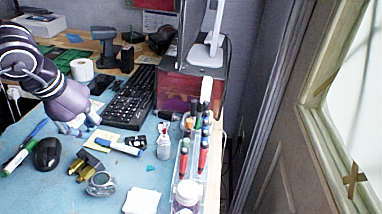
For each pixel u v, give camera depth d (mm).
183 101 849
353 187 448
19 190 573
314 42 700
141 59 1210
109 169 649
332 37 613
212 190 631
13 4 1523
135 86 965
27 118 777
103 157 680
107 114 801
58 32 1412
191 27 645
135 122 777
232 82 1643
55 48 1240
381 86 406
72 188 591
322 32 626
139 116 804
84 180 605
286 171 787
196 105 702
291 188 728
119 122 774
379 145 386
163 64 822
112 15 1493
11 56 356
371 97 427
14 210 533
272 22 1122
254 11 1393
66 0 1474
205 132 536
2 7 1541
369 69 444
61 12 1517
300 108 699
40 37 1351
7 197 556
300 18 769
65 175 619
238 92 1678
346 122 480
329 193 484
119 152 701
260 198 1024
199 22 708
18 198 556
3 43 346
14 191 569
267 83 969
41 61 389
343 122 489
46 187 586
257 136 1038
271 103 942
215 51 875
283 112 880
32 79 405
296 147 716
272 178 893
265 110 967
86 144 701
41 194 570
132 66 1100
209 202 602
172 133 790
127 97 896
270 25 1154
